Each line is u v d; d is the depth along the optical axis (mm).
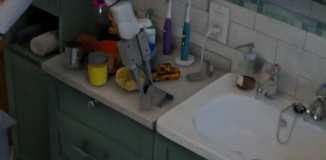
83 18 2485
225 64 2338
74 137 2404
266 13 2146
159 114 2080
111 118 2219
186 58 2353
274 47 2179
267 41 2189
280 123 2136
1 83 2977
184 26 2289
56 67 2301
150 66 2345
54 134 2489
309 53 2093
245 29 2232
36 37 2612
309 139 2085
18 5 1764
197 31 2383
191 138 1959
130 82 2164
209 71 2289
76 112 2344
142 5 2518
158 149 2104
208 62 2288
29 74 2649
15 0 1753
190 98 2155
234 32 2269
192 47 2413
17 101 2796
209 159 1924
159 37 2507
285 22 2109
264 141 2190
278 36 2150
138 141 2170
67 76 2252
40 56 2624
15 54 2667
